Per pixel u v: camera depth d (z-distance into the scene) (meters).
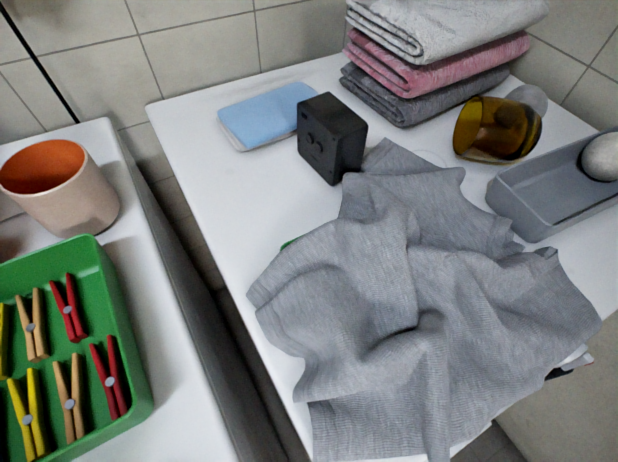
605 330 0.672
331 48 0.713
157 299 0.327
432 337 0.257
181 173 0.422
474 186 0.428
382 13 0.396
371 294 0.307
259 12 0.584
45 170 0.353
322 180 0.424
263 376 1.084
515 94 0.457
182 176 0.420
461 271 0.312
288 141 0.463
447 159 0.454
